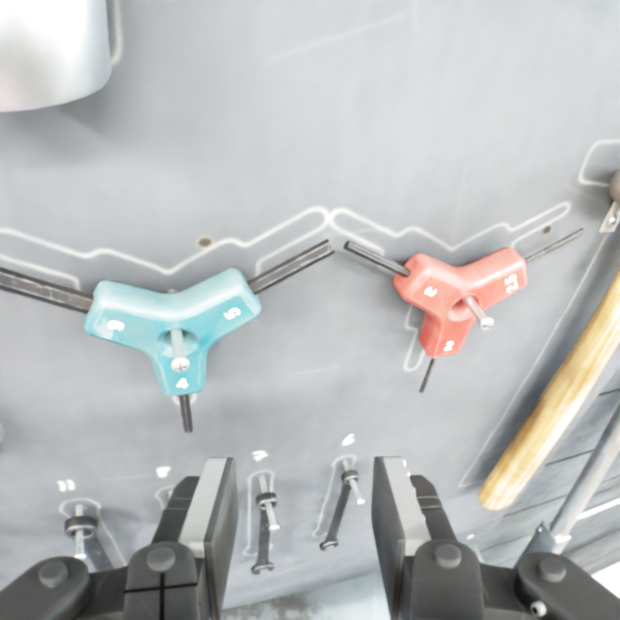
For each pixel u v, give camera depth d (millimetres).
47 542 298
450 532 103
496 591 86
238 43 140
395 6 144
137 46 132
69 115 139
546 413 316
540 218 225
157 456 265
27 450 233
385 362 265
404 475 119
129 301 168
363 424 301
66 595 76
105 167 154
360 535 429
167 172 161
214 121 154
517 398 338
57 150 145
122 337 174
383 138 175
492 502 392
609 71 180
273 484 321
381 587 531
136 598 77
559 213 227
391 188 191
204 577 94
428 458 360
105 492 276
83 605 79
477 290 212
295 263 181
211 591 97
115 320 168
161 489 289
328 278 213
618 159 214
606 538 964
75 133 143
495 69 168
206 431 262
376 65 156
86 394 219
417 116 173
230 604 470
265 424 272
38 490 257
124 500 287
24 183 148
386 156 181
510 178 204
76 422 229
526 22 158
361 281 220
